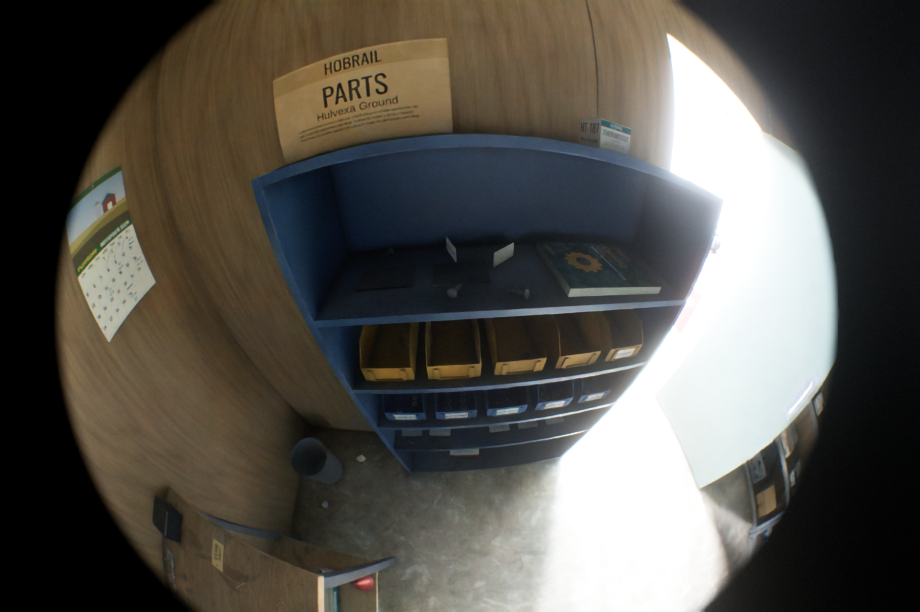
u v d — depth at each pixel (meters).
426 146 0.248
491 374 0.601
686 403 1.040
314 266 0.435
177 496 0.255
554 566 0.700
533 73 0.336
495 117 0.421
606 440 1.235
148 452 0.240
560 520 0.915
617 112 0.365
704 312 0.945
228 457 0.648
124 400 0.205
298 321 0.800
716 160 0.962
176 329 0.510
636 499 0.869
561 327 0.704
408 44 0.170
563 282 0.453
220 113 0.292
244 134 0.365
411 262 0.568
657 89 0.273
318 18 0.188
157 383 0.381
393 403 0.804
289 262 0.348
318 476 0.999
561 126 0.420
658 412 1.281
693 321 1.050
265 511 0.729
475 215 0.569
